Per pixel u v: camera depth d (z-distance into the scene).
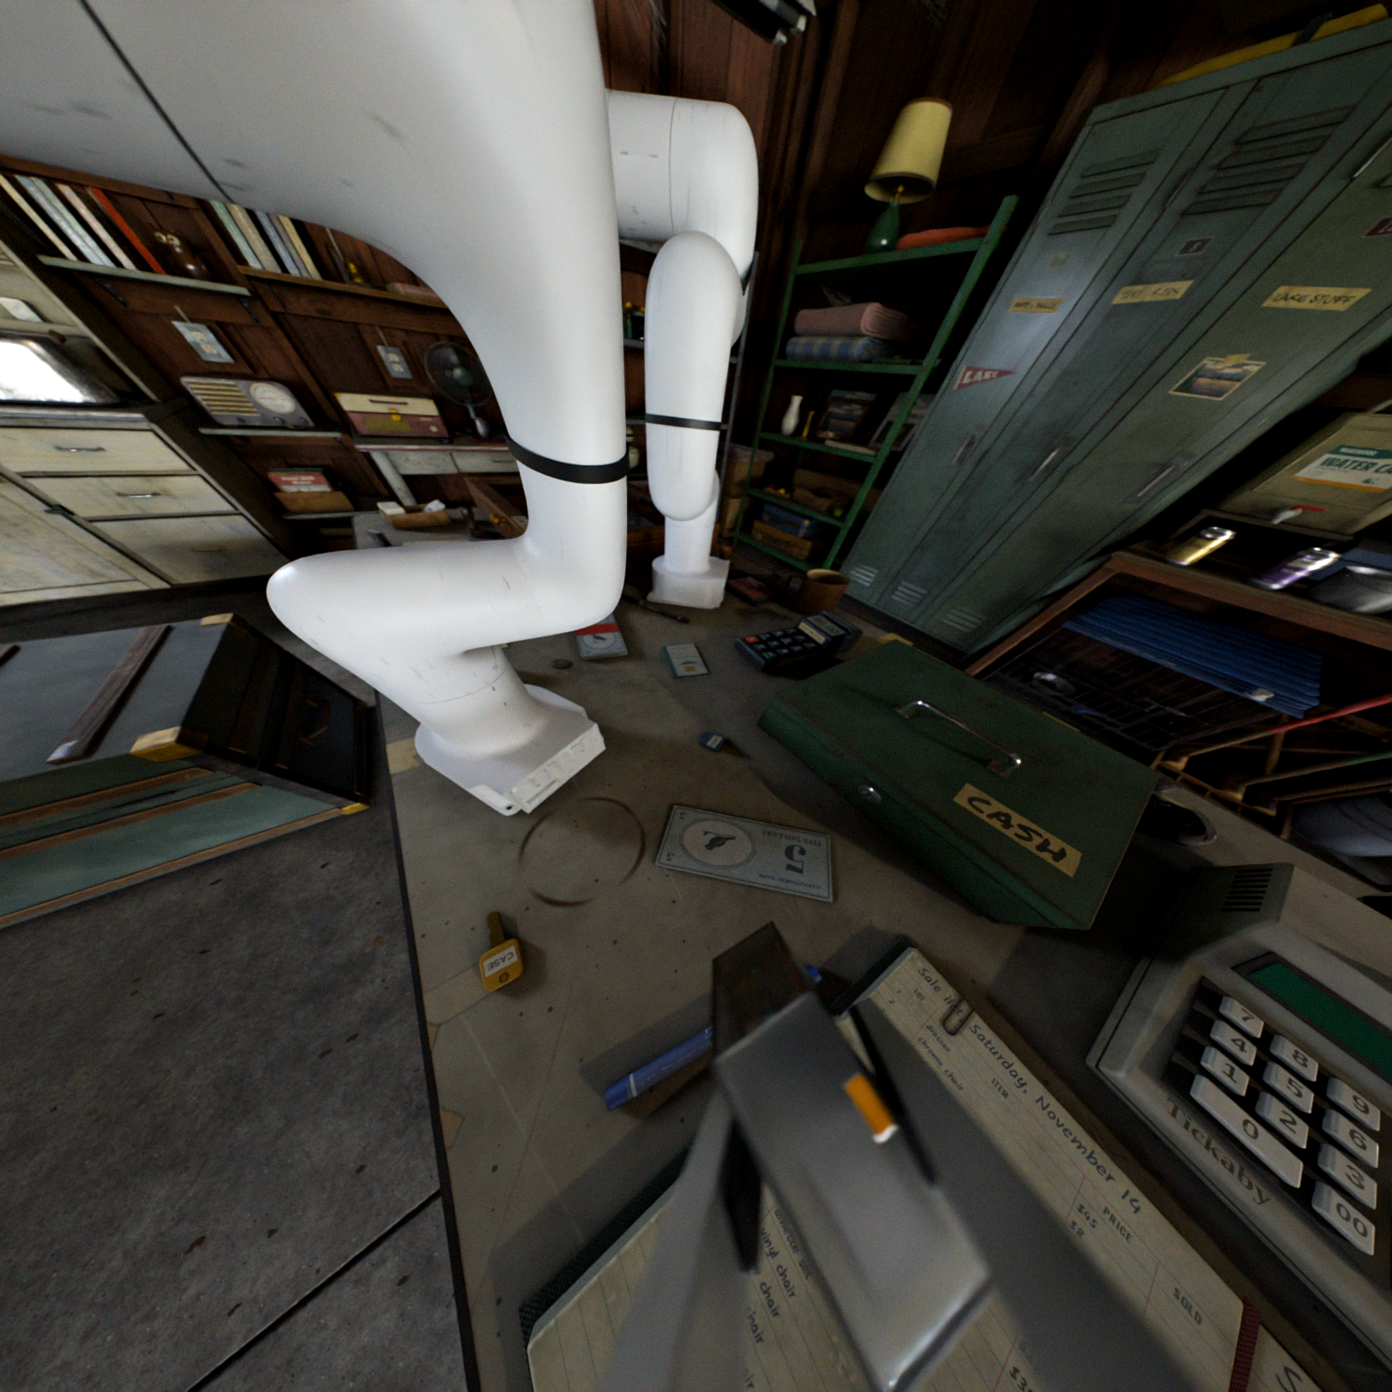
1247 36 0.911
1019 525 1.322
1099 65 1.034
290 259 1.194
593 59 0.072
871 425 1.937
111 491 1.184
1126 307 0.940
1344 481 0.925
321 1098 0.569
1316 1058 0.221
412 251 0.089
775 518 2.338
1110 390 1.021
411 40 0.060
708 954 0.256
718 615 0.635
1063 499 1.198
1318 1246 0.170
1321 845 1.120
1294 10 0.823
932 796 0.288
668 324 0.293
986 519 1.390
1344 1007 0.224
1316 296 0.758
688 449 0.370
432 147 0.070
